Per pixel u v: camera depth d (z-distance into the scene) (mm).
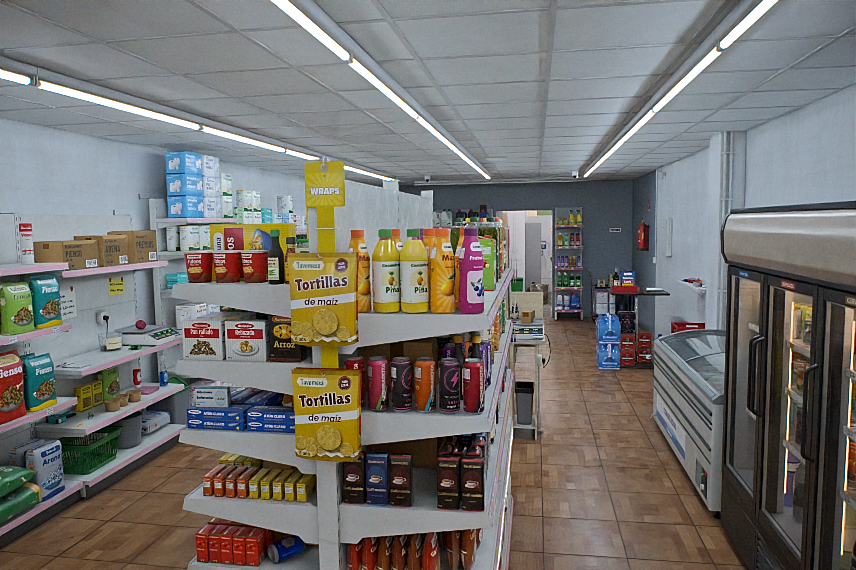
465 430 1973
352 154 7008
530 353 9053
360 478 2063
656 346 5640
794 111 4497
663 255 8757
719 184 5613
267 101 3942
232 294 2063
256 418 2112
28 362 3947
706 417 3975
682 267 7964
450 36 2632
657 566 3419
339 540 2070
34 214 4386
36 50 2710
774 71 3323
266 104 4039
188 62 2967
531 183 12248
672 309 8546
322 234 1965
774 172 4883
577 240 11789
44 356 4085
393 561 2083
